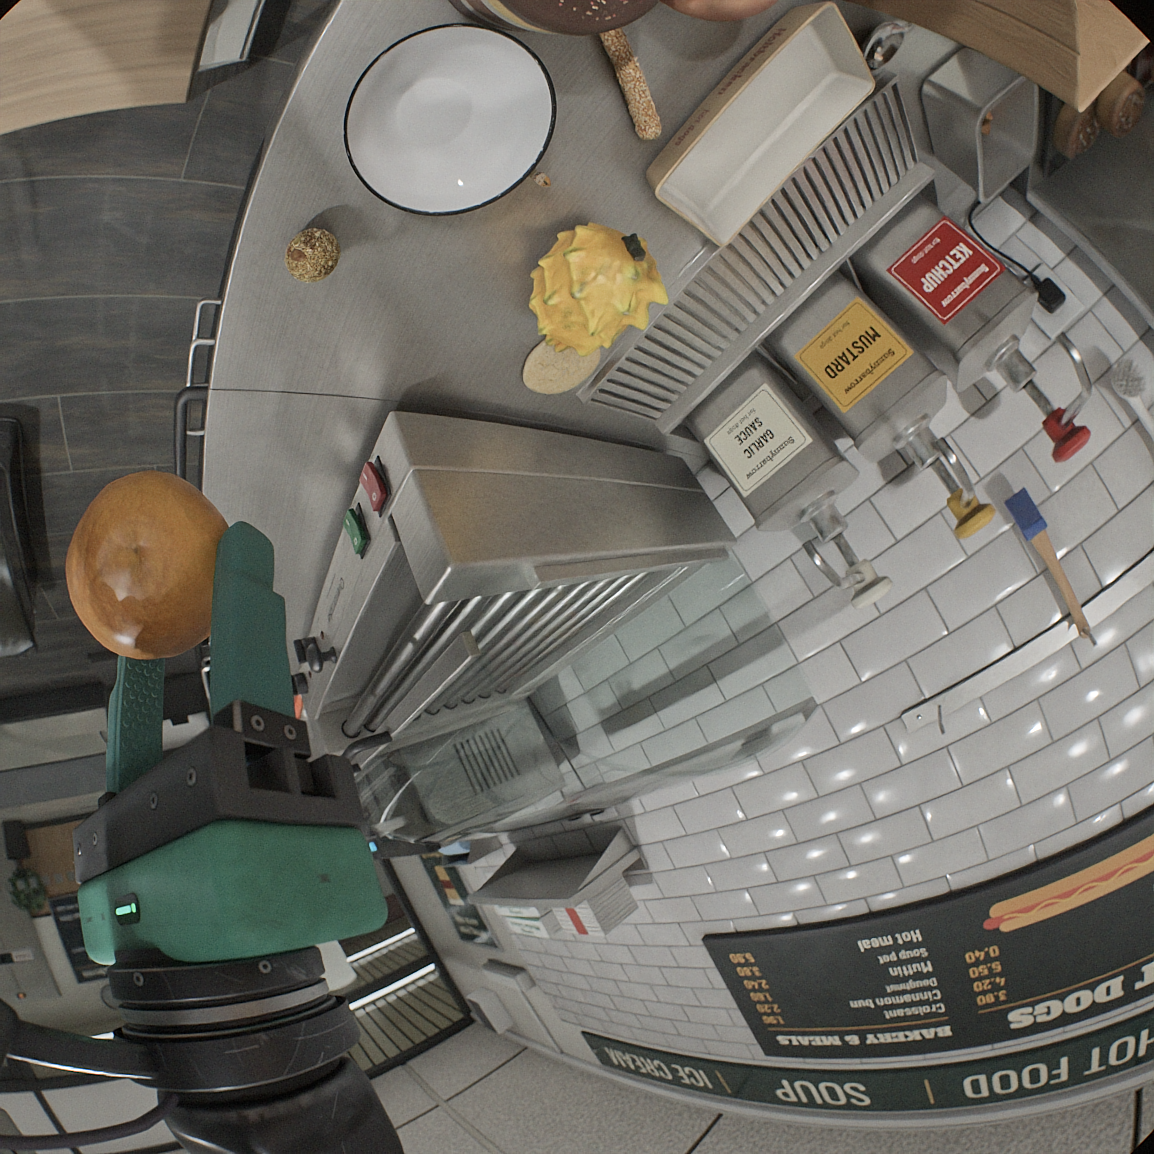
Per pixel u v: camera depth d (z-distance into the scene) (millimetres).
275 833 75
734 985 747
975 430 435
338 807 99
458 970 1956
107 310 618
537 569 343
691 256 326
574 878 909
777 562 678
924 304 305
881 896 557
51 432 727
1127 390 233
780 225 301
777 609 684
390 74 111
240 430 283
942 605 500
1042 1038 251
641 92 167
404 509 322
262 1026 56
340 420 331
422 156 167
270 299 212
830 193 283
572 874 947
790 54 149
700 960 833
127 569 102
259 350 238
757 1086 693
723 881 786
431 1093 1277
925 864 507
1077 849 317
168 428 1014
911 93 173
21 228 297
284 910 65
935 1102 355
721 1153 594
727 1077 763
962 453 457
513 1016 1608
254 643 109
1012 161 187
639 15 92
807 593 647
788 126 209
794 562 658
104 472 961
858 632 594
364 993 1755
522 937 1370
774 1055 660
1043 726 390
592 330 273
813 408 599
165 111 340
